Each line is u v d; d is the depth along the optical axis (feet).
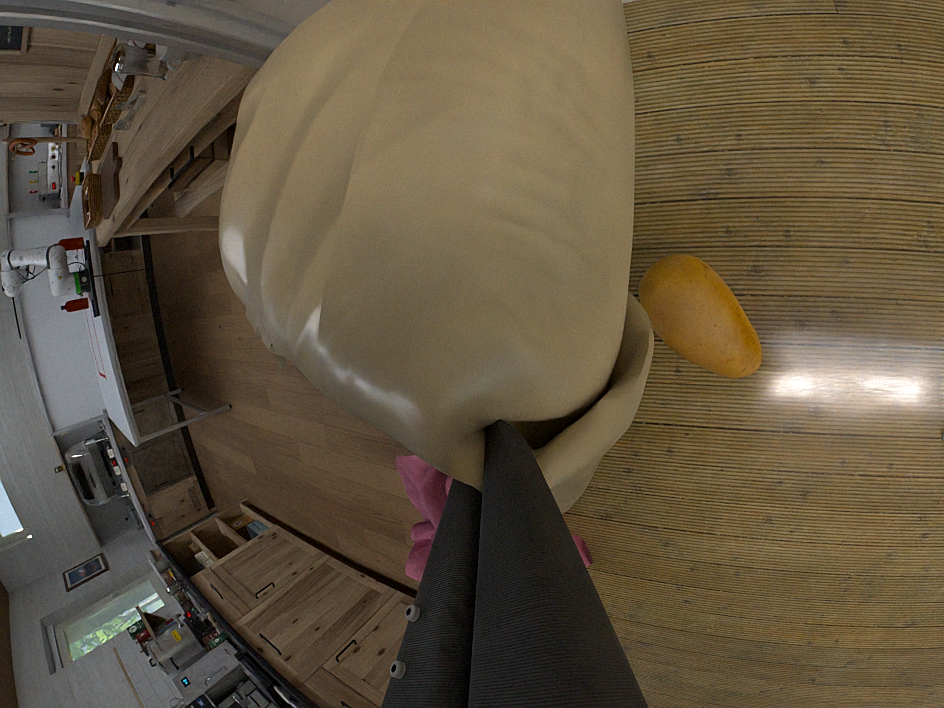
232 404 8.413
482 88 0.199
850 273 0.626
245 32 0.567
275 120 0.235
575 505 1.148
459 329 0.204
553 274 0.231
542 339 0.221
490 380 0.211
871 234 0.578
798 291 0.702
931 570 0.590
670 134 0.753
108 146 3.107
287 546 7.610
